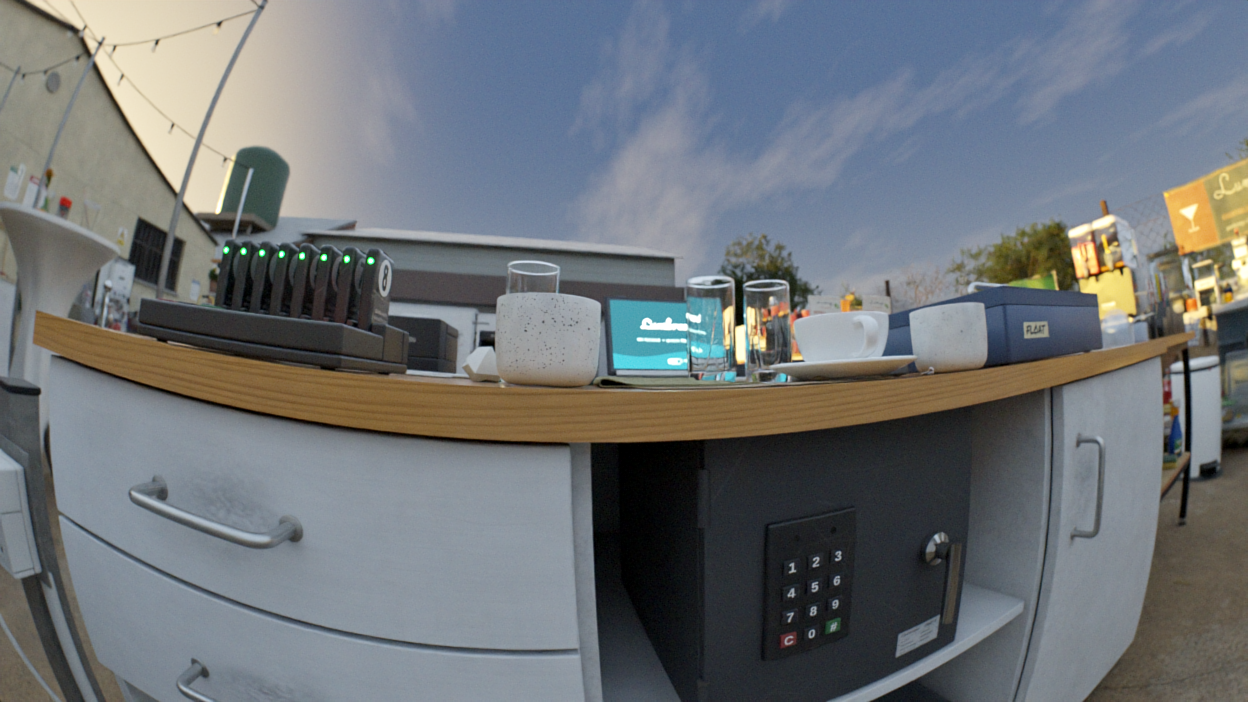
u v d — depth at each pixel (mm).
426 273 8504
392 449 216
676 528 351
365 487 204
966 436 384
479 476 228
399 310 7016
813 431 335
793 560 296
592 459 863
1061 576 349
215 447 171
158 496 138
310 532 183
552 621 215
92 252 690
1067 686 320
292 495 185
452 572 207
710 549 289
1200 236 1683
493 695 187
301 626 160
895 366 373
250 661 130
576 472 265
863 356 374
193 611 122
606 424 248
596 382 393
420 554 204
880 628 308
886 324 401
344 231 9514
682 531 336
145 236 3122
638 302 879
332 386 203
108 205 2310
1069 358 404
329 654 159
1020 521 410
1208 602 370
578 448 269
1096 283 2231
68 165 1541
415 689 172
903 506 344
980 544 459
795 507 315
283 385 192
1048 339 462
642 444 493
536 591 219
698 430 263
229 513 163
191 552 139
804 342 416
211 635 122
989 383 347
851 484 334
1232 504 679
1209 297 1375
